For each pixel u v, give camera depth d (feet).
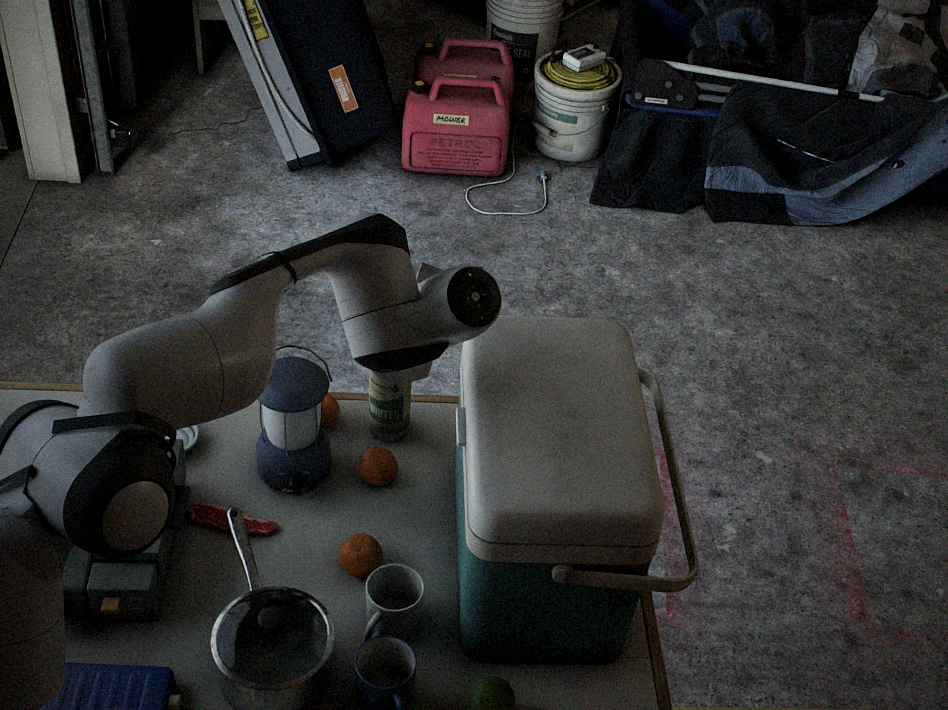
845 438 10.613
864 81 13.117
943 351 11.636
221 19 14.213
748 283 12.252
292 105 12.712
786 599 9.209
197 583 5.551
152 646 5.277
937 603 9.282
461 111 12.971
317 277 11.832
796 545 9.630
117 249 11.950
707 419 10.675
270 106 12.684
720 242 12.771
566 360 5.334
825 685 8.643
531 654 5.285
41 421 3.652
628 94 13.073
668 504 9.870
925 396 11.115
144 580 5.232
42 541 3.506
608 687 5.281
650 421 10.604
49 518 3.505
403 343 4.296
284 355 10.928
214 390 3.723
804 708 8.482
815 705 8.510
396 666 5.222
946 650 8.951
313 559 5.703
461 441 5.089
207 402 3.726
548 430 4.990
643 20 15.216
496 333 5.442
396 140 13.876
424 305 4.276
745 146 12.910
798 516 9.869
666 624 8.953
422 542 5.828
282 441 5.816
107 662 5.201
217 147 13.498
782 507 9.933
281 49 12.044
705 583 9.272
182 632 5.343
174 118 13.903
